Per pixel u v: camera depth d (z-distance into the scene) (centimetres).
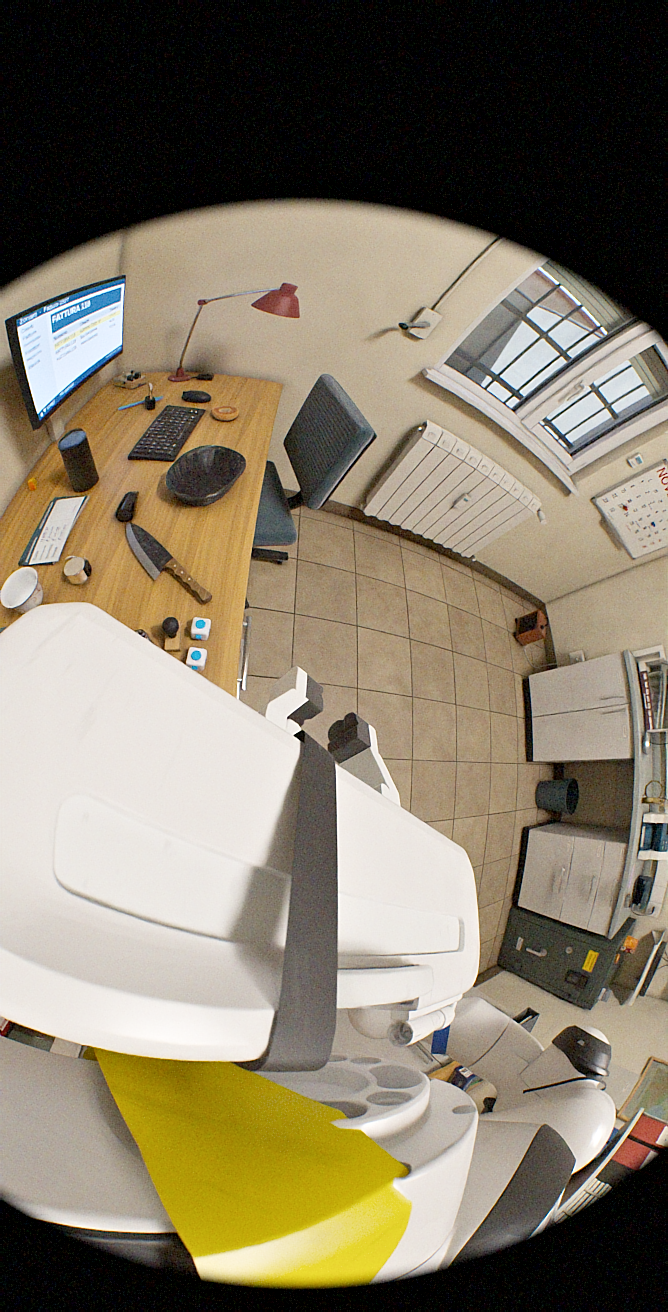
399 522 139.9
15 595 39.5
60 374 18.0
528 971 144.5
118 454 48.6
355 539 153.7
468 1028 28.4
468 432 77.2
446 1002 9.5
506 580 186.7
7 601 37.0
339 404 50.2
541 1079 13.9
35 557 42.7
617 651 141.2
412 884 9.0
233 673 56.1
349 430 52.3
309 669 140.1
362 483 124.9
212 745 6.2
